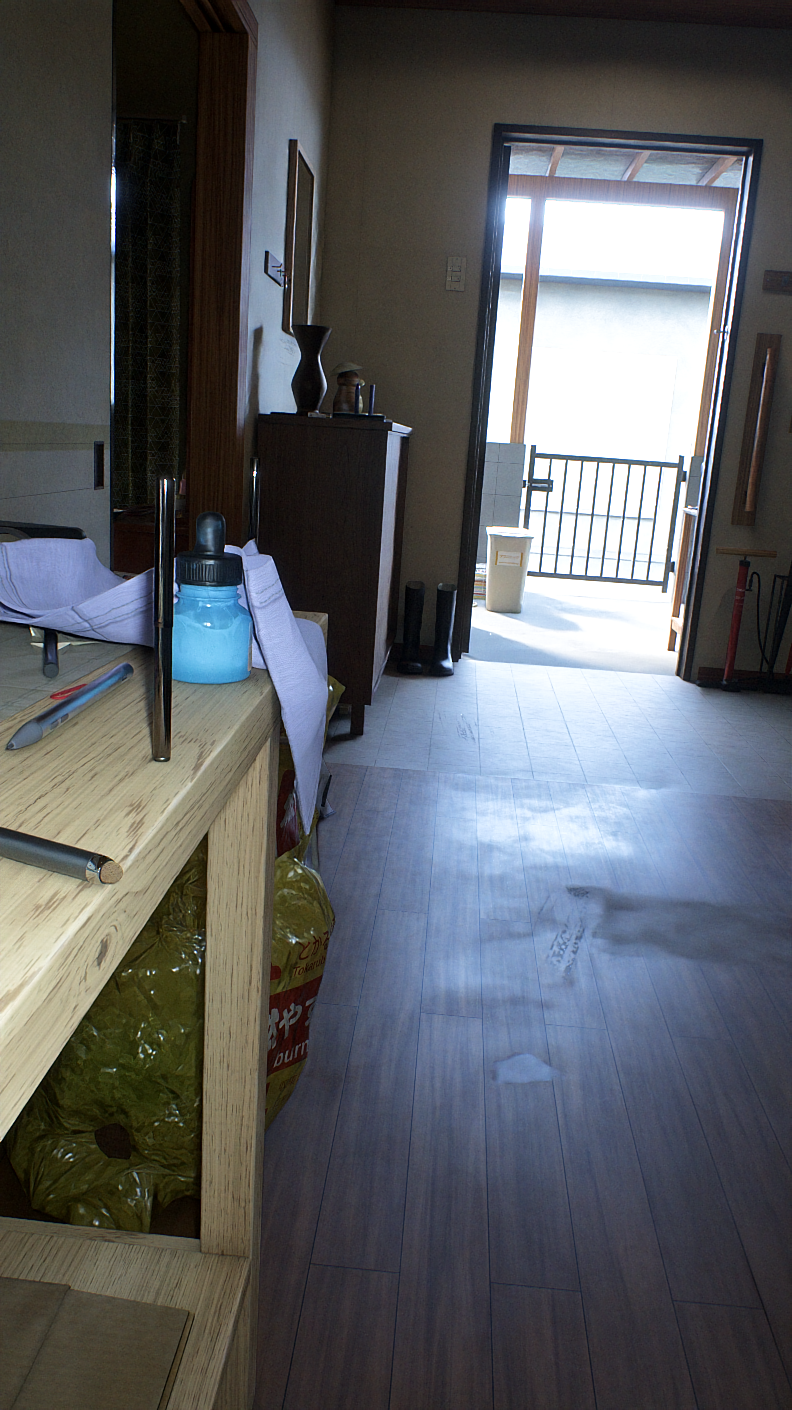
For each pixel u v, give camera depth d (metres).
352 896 2.070
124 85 3.784
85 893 0.307
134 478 4.026
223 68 2.521
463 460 4.156
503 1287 1.125
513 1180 1.294
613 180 6.036
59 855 0.315
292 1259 1.145
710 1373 1.032
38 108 1.451
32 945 0.275
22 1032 0.253
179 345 3.897
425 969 1.802
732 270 3.977
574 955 1.888
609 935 1.976
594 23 3.742
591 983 1.792
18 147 1.400
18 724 0.470
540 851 2.368
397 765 2.921
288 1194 1.244
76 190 1.614
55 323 1.579
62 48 1.512
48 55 1.467
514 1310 1.096
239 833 0.788
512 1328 1.072
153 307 3.847
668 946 1.947
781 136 3.793
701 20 3.687
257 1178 0.882
